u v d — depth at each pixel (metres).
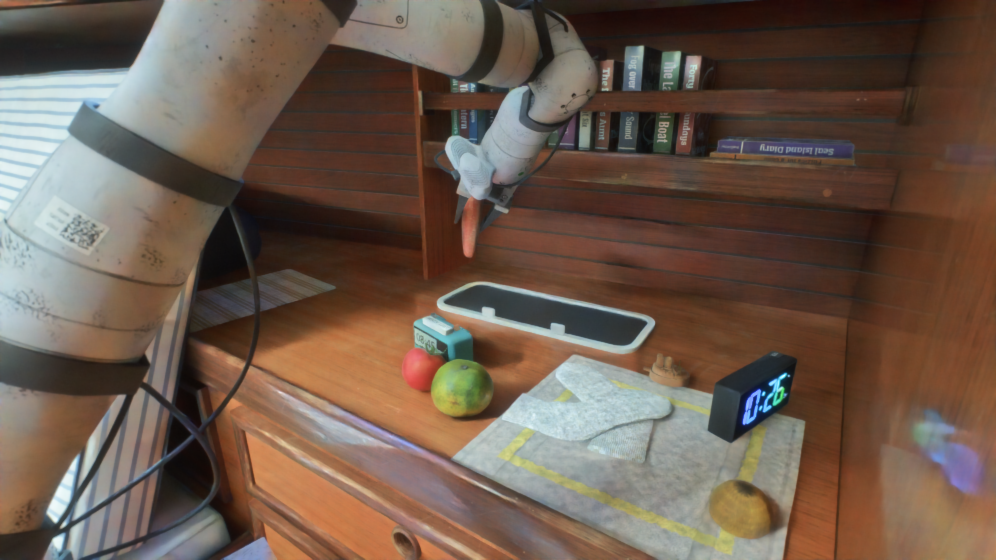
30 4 0.992
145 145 0.264
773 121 0.947
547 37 0.496
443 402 0.623
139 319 0.296
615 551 0.409
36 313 0.263
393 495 0.586
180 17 0.258
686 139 0.794
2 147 0.900
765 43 0.932
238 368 0.692
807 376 0.746
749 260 1.006
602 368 0.759
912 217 0.441
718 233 1.023
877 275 0.613
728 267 1.026
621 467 0.553
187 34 0.261
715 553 0.448
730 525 0.466
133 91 0.260
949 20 0.483
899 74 0.853
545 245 1.197
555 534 0.438
